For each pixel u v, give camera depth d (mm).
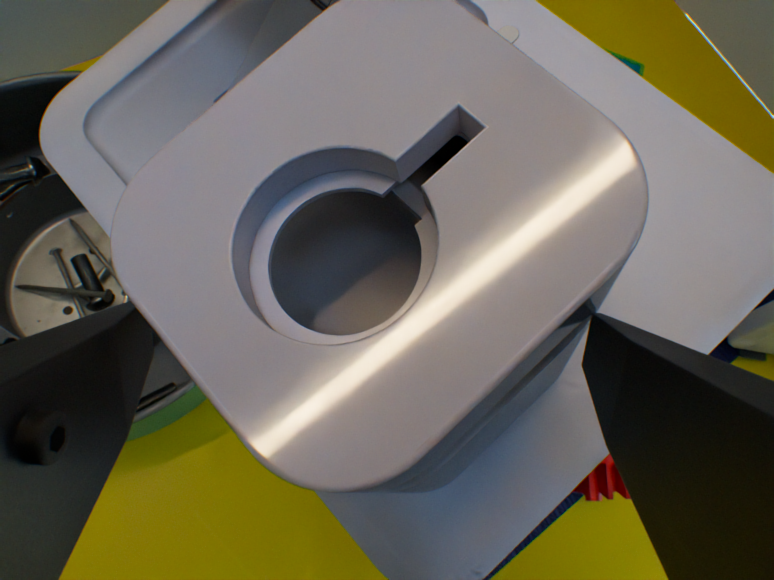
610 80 196
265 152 96
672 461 84
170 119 222
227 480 452
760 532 69
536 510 163
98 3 509
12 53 505
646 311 173
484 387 81
